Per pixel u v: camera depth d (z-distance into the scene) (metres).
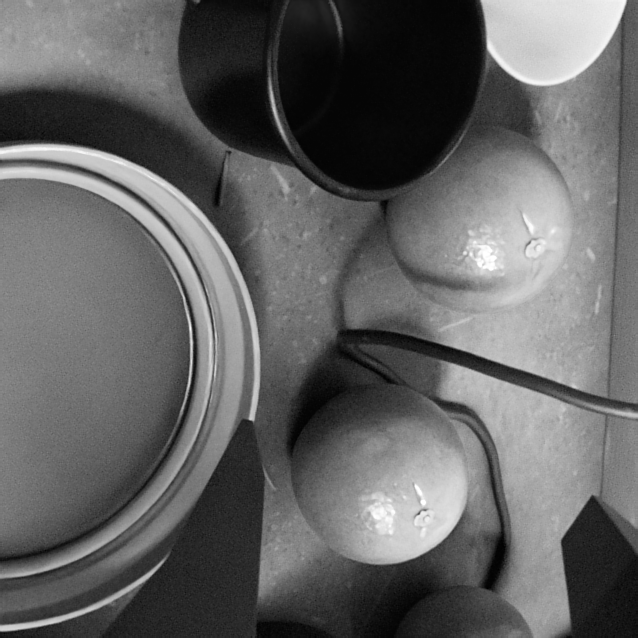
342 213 0.397
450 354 0.337
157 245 0.357
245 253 0.380
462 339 0.458
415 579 0.504
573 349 0.503
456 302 0.374
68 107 0.324
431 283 0.372
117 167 0.320
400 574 0.496
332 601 0.477
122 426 0.375
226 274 0.353
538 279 0.363
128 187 0.335
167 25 0.331
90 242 0.342
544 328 0.485
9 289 0.332
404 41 0.334
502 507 0.510
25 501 0.366
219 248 0.338
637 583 0.123
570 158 0.452
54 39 0.313
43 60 0.314
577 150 0.453
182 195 0.320
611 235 0.487
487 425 0.489
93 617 0.406
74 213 0.336
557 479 0.536
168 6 0.328
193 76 0.324
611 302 0.505
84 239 0.341
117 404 0.370
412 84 0.334
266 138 0.303
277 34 0.266
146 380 0.374
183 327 0.375
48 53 0.314
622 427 0.528
